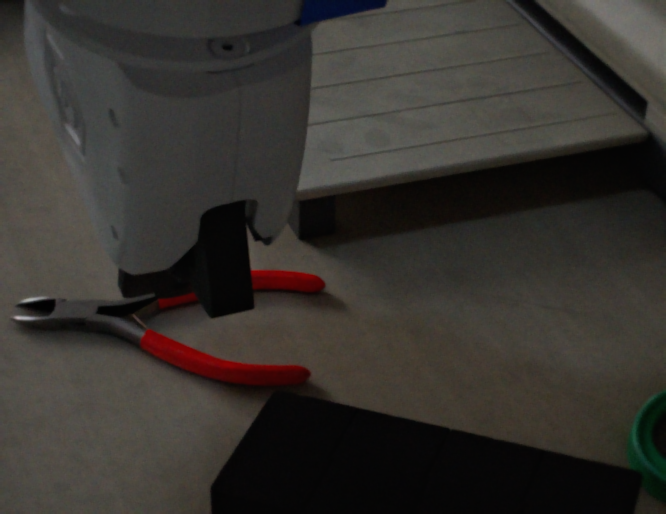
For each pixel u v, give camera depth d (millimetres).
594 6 695
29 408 569
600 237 661
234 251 442
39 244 651
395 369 590
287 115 395
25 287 627
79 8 350
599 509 501
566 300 626
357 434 527
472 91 695
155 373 586
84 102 411
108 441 556
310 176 638
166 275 507
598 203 682
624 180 697
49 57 442
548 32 742
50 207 673
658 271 642
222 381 583
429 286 632
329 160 648
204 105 377
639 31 671
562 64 716
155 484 539
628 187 692
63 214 669
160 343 588
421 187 690
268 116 391
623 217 673
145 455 550
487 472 514
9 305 618
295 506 500
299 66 383
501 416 569
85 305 608
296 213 649
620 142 668
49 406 570
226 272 446
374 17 750
